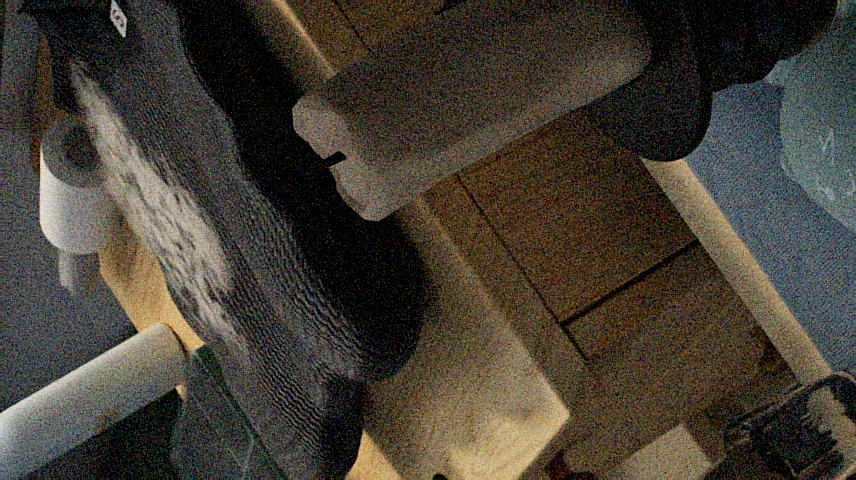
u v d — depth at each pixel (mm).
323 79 1135
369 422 1338
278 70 1181
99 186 1455
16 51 1566
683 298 1116
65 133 1465
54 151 1460
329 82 499
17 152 1734
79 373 1582
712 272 1120
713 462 1796
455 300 1132
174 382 1623
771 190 997
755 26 517
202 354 1454
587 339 1097
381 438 1334
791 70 795
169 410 2302
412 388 1247
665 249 1118
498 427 1167
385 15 1135
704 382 1559
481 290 1098
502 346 1110
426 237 1123
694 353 1362
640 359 1228
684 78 505
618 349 1137
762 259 1032
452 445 1238
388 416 1304
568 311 1099
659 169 1075
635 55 508
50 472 2711
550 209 1115
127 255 1608
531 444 1141
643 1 504
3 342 2140
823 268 992
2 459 1563
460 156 501
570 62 504
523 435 1144
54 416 1564
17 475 1583
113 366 1583
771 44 520
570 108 520
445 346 1174
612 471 1963
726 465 2904
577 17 506
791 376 1864
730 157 1013
